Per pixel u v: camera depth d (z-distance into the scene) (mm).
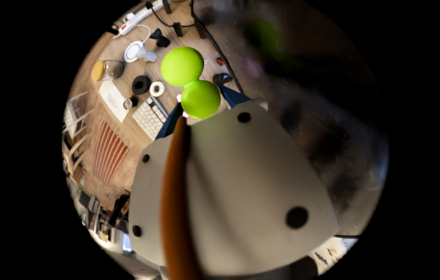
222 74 248
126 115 286
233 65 139
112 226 573
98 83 130
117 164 1054
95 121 575
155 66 238
